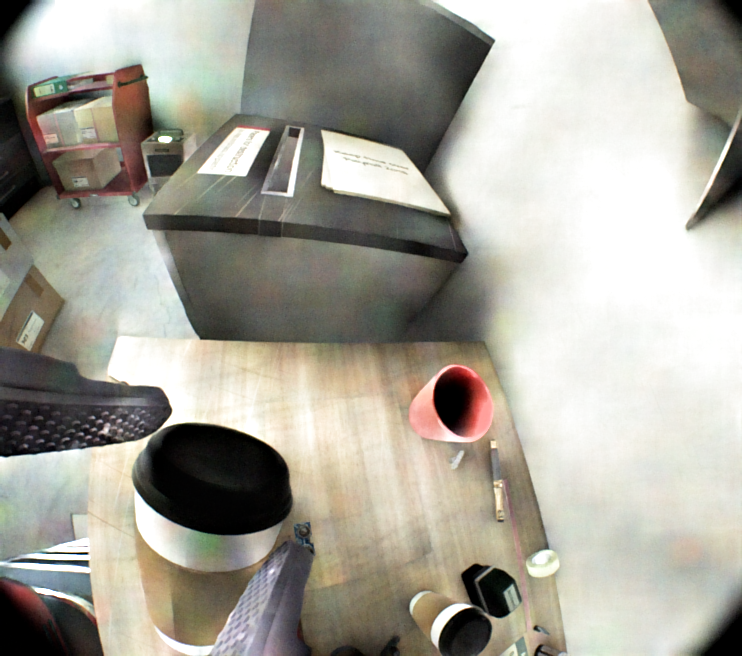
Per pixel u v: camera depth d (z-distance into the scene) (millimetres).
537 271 416
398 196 367
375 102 547
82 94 636
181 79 925
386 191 363
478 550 265
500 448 383
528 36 324
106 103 657
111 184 1060
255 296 371
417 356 437
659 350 213
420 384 406
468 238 602
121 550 124
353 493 274
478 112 528
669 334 201
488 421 299
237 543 52
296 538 215
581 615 178
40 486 326
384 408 360
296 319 450
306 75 450
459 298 634
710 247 145
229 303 370
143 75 745
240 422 275
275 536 68
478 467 350
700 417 147
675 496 147
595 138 271
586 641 139
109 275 919
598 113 253
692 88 93
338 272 365
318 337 525
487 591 187
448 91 534
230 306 377
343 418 330
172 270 282
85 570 125
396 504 281
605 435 269
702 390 152
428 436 324
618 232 267
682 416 170
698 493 120
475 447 370
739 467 84
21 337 451
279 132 428
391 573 222
